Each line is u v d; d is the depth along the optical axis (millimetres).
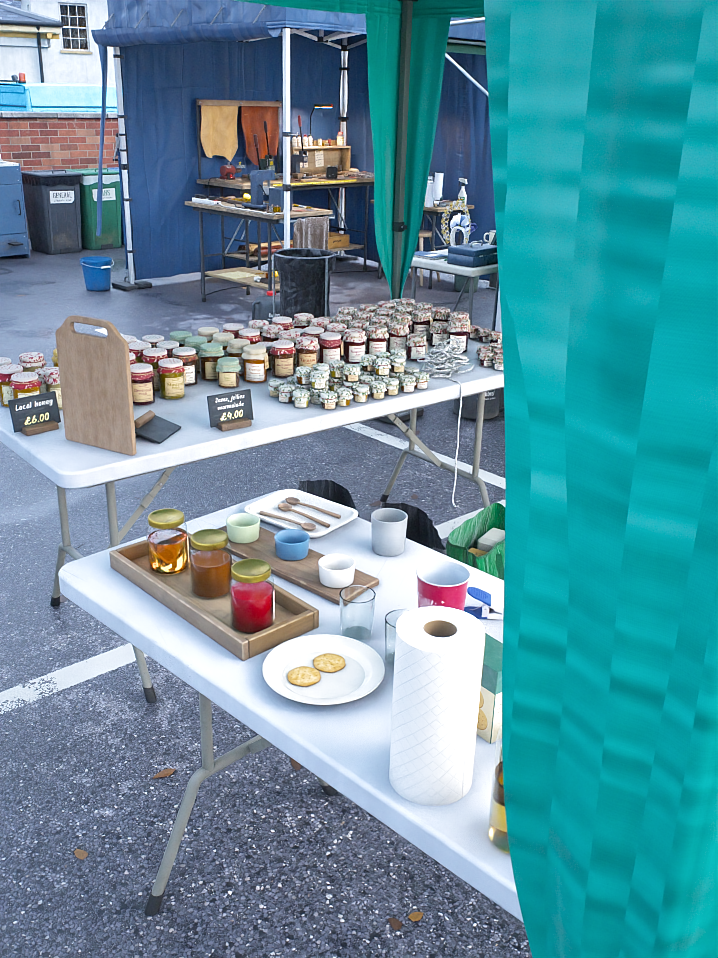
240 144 8396
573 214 572
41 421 2456
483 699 1305
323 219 6864
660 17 491
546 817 718
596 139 549
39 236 9428
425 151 4447
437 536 2772
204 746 1908
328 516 1998
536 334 605
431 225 8737
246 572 1523
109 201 9672
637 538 579
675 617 582
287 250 5477
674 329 526
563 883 716
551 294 593
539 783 707
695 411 537
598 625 619
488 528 3314
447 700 1136
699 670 577
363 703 1395
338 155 9136
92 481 2230
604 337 567
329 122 9061
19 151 9970
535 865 745
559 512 623
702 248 505
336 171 8443
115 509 2514
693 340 524
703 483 546
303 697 1378
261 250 8186
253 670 1466
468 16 4070
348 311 3421
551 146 567
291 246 8408
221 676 1449
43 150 10153
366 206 8829
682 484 554
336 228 9190
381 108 4380
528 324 607
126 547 1769
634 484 570
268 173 6919
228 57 8033
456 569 1565
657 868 641
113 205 9719
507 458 645
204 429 2499
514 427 634
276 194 6786
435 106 4338
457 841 1142
